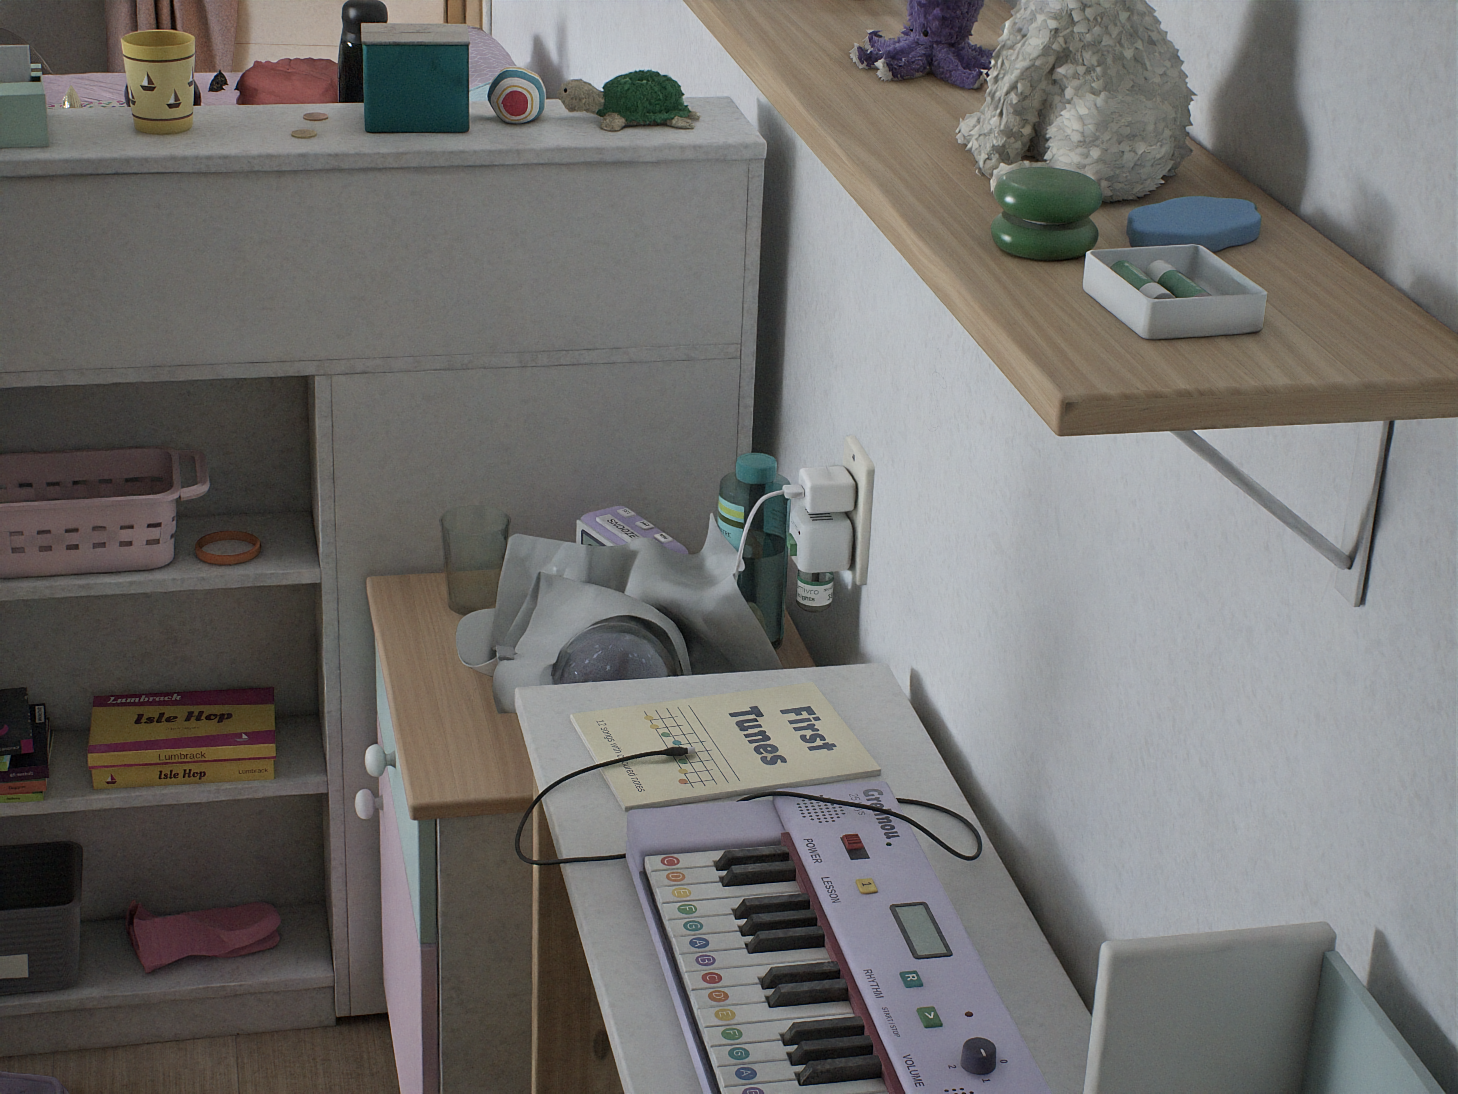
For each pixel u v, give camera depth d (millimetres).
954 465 1978
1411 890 1259
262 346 2402
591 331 2467
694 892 1718
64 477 2551
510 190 2389
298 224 2359
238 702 2669
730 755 1960
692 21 2879
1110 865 1682
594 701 2044
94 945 2752
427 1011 2219
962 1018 1573
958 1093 1503
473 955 2201
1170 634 1554
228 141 2345
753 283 2482
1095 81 1337
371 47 2352
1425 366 1132
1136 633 1611
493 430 2489
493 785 2151
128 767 2573
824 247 2342
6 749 2542
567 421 2502
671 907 1700
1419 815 1246
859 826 1778
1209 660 1496
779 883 1732
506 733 2234
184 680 2695
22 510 2429
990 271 1231
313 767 2639
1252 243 1289
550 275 2434
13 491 2544
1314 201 1324
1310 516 1349
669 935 1680
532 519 2539
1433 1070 1246
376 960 2721
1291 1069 1318
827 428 2369
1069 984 1705
